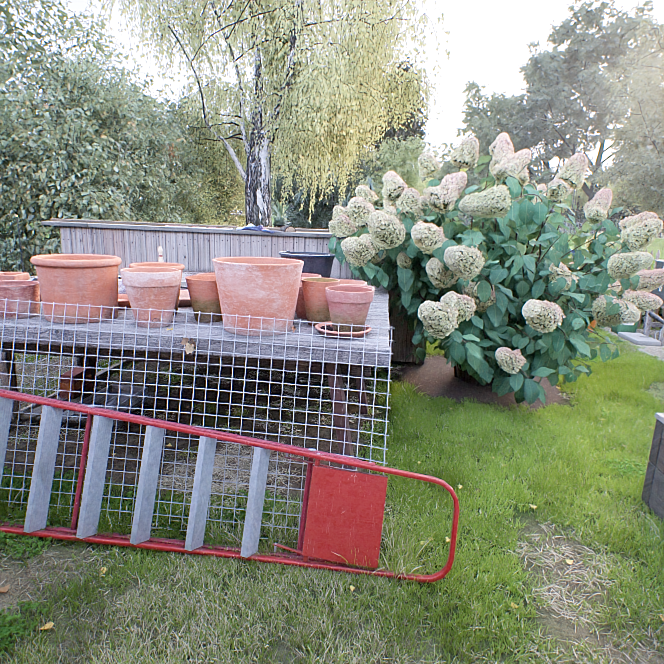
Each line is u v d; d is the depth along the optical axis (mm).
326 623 1431
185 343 1894
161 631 1411
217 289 2144
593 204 3663
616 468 2459
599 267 3357
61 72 7562
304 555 1679
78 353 2162
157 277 1962
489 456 2524
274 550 1742
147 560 1693
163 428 1753
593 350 3614
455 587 1626
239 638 1374
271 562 1684
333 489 1673
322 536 1670
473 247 2828
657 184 23583
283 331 2014
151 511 1779
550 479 2306
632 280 3188
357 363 1866
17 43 8394
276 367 2077
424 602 1555
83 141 7270
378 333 2103
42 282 2041
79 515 1765
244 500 2050
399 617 1481
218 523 1797
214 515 1851
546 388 3697
